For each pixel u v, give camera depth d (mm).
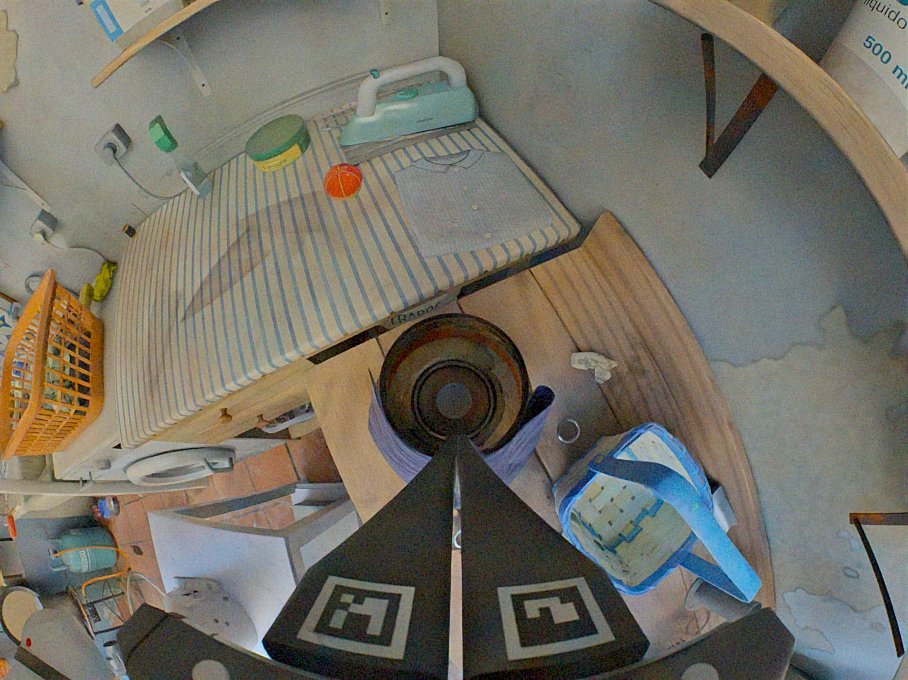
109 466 392
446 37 502
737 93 137
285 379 508
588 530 302
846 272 107
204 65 318
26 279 245
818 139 86
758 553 219
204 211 488
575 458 363
